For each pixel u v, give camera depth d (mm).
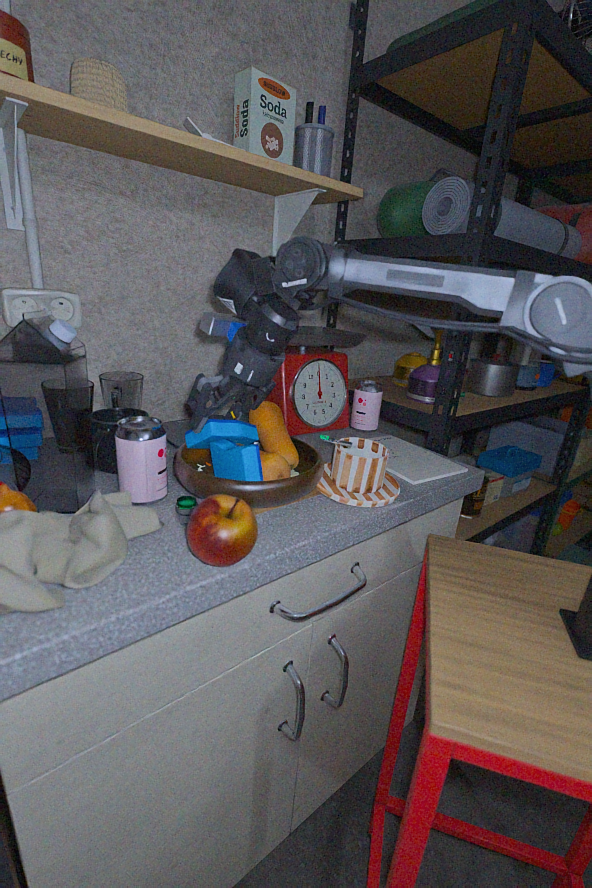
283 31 850
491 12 706
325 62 927
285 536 542
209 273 906
